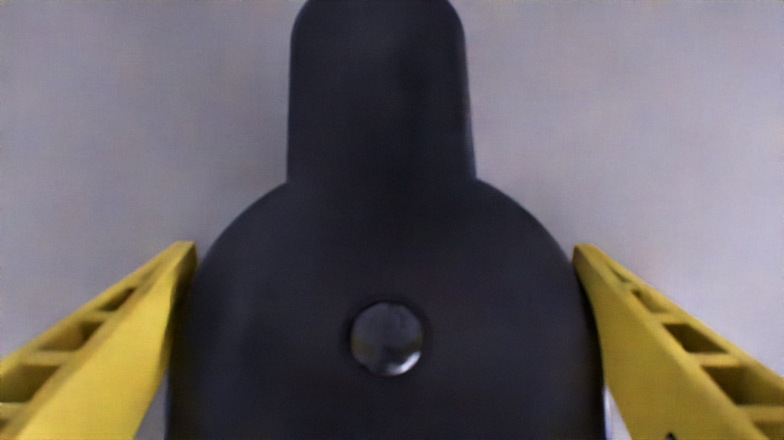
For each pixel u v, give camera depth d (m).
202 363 0.116
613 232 0.155
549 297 0.121
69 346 0.098
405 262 0.123
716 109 0.165
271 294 0.121
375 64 0.138
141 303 0.107
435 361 0.117
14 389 0.086
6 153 0.158
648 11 0.173
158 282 0.115
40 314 0.147
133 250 0.152
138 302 0.106
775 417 0.077
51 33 0.167
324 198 0.128
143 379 0.108
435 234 0.125
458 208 0.127
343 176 0.129
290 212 0.126
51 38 0.167
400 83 0.137
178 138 0.160
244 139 0.160
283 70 0.166
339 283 0.122
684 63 0.169
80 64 0.165
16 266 0.150
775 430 0.076
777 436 0.077
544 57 0.168
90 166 0.157
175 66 0.165
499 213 0.127
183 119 0.161
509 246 0.125
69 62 0.165
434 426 0.113
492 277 0.123
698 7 0.173
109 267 0.151
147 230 0.153
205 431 0.112
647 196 0.158
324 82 0.137
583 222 0.156
